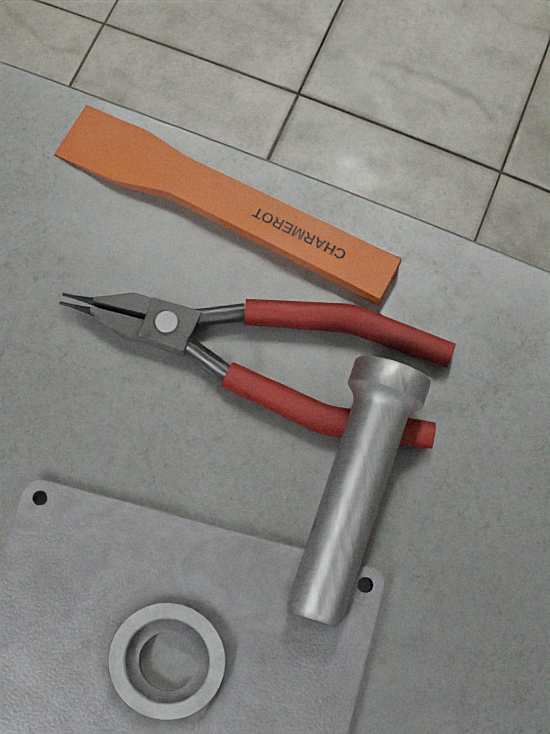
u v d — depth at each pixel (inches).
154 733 17.75
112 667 17.74
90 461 19.21
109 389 19.54
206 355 19.31
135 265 20.14
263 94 60.26
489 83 60.63
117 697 17.89
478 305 20.02
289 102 60.15
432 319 19.94
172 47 61.03
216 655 17.81
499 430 19.43
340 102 60.19
